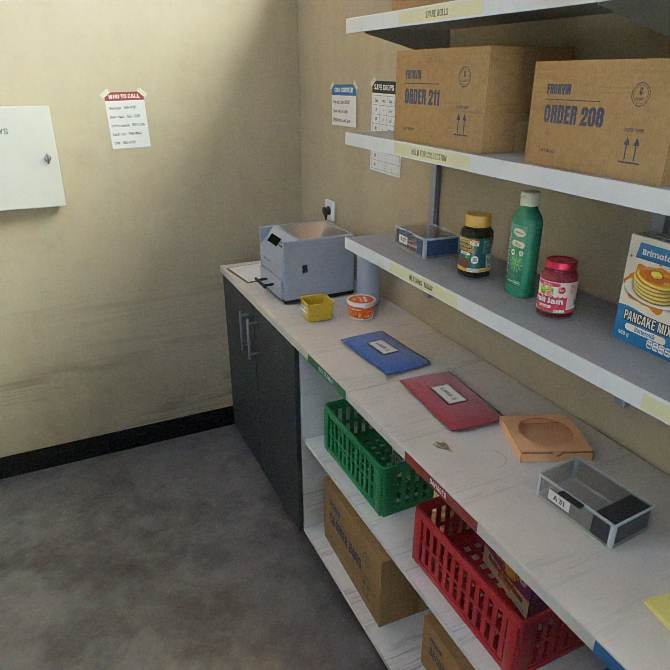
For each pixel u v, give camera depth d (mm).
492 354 1724
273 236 2247
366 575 1869
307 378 2007
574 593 968
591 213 1322
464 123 1251
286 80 2599
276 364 2144
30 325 2506
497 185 1583
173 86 2414
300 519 2223
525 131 1253
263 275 2310
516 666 1242
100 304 2599
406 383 1589
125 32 2275
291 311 2114
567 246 1401
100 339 2654
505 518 1131
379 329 1966
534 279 1296
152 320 2725
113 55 2285
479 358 1767
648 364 1012
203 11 2364
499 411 1457
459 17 1163
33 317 2499
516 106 1221
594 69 941
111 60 2288
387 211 2125
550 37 1342
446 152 1272
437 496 1649
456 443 1360
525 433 1395
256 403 2492
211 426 3057
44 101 2242
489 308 1253
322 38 2353
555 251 1437
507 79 1188
